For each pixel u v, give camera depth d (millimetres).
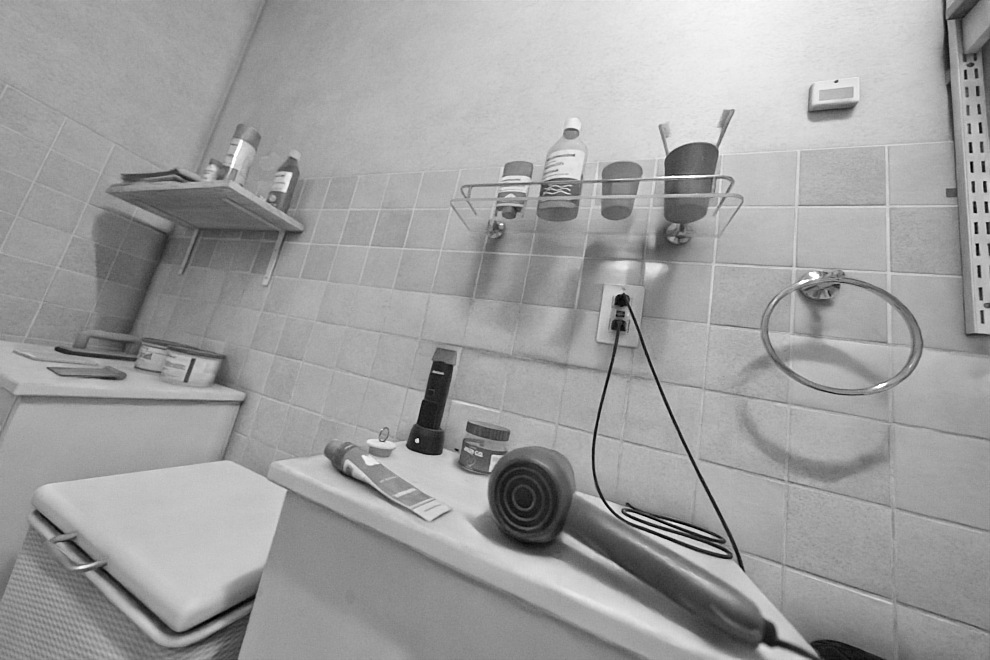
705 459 513
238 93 1345
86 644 406
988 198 461
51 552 414
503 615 280
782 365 469
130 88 1113
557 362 628
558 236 689
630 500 534
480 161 821
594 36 790
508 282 704
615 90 735
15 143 915
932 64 540
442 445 597
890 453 445
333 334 843
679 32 714
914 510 424
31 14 918
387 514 320
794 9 639
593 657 252
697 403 534
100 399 642
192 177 928
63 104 988
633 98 715
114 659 384
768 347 480
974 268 449
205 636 380
